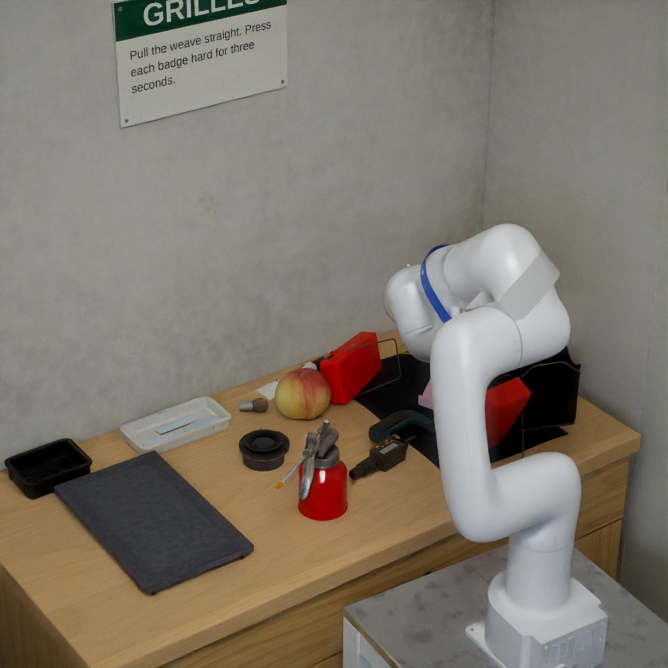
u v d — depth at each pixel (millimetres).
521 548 1954
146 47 2193
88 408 2398
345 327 2646
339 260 2577
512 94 2575
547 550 1942
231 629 2073
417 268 2059
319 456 2206
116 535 2173
